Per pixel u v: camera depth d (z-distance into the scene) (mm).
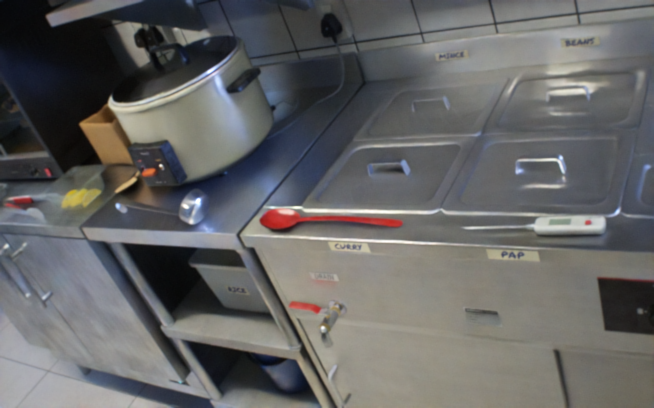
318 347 1635
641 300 1073
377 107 1703
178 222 1587
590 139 1274
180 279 2084
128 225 1668
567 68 1540
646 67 1410
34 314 2352
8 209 2055
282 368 1974
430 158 1422
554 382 1314
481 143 1391
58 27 2025
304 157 1632
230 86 1571
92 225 1745
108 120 2061
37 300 2092
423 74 1774
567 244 1065
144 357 2116
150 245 1981
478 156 1358
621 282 1070
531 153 1306
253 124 1661
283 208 1435
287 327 1658
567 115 1372
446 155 1410
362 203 1371
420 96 1680
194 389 2219
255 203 1530
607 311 1124
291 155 1664
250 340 1782
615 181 1139
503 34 1596
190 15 2003
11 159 2162
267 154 1717
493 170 1304
